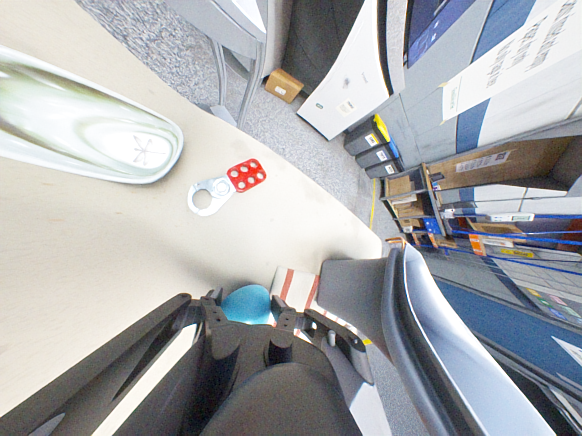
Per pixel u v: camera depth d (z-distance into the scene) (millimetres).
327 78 736
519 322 2207
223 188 141
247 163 159
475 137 1052
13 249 76
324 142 1405
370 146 1344
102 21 612
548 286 2189
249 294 109
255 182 161
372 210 1744
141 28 675
